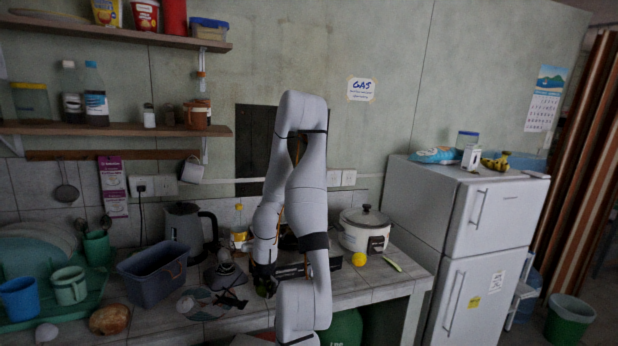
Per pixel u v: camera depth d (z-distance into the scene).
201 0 1.118
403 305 1.314
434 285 1.364
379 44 1.434
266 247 0.886
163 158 1.220
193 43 0.970
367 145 1.584
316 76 1.368
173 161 1.253
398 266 1.281
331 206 1.605
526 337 2.048
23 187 1.082
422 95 1.617
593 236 2.011
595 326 2.204
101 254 1.118
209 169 1.318
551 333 1.999
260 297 1.042
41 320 0.843
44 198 1.116
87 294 0.968
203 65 1.117
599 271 2.796
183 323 0.905
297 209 0.597
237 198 1.396
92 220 1.198
